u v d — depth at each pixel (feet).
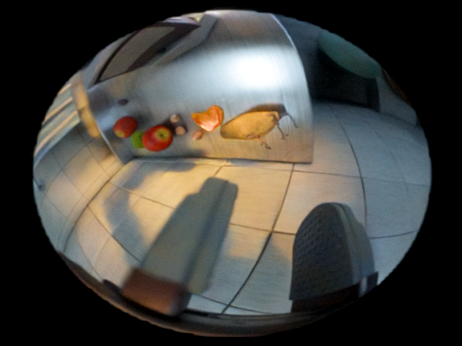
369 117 1.495
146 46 0.299
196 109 0.956
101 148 1.387
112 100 1.117
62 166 0.867
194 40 0.428
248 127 0.723
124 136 1.173
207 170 1.218
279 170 1.032
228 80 0.710
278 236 0.657
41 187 0.465
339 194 0.740
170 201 1.023
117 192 1.293
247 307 0.356
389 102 1.224
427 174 0.365
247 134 0.749
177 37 0.351
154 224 0.872
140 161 1.728
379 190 0.636
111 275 0.502
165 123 1.162
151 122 1.209
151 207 1.010
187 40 0.397
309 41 1.406
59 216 0.746
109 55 0.181
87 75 0.241
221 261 0.606
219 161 1.283
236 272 0.542
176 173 1.290
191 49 0.553
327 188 0.803
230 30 0.379
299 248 0.197
